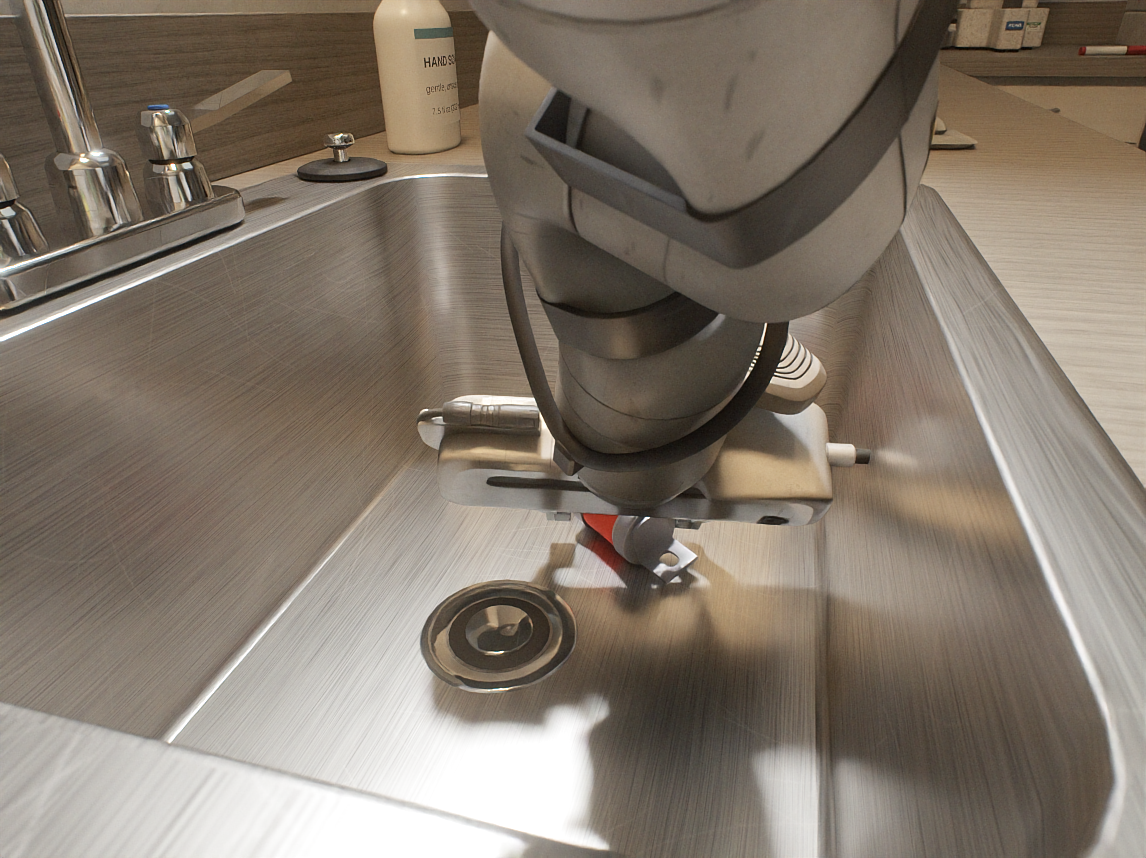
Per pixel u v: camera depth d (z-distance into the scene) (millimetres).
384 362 521
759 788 321
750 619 410
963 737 177
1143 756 111
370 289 497
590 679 375
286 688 372
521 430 349
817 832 303
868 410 384
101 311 303
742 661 384
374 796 108
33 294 290
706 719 353
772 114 110
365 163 514
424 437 364
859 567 339
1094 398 216
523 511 501
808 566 448
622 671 379
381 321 513
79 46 408
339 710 360
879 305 404
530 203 188
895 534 280
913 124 147
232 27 515
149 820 105
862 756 274
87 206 326
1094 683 124
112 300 307
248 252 382
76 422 295
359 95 674
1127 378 227
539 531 482
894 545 278
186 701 361
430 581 441
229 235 383
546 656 387
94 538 307
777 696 364
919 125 151
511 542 472
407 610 420
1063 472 179
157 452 335
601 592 430
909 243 354
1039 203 427
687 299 217
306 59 596
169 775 111
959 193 452
